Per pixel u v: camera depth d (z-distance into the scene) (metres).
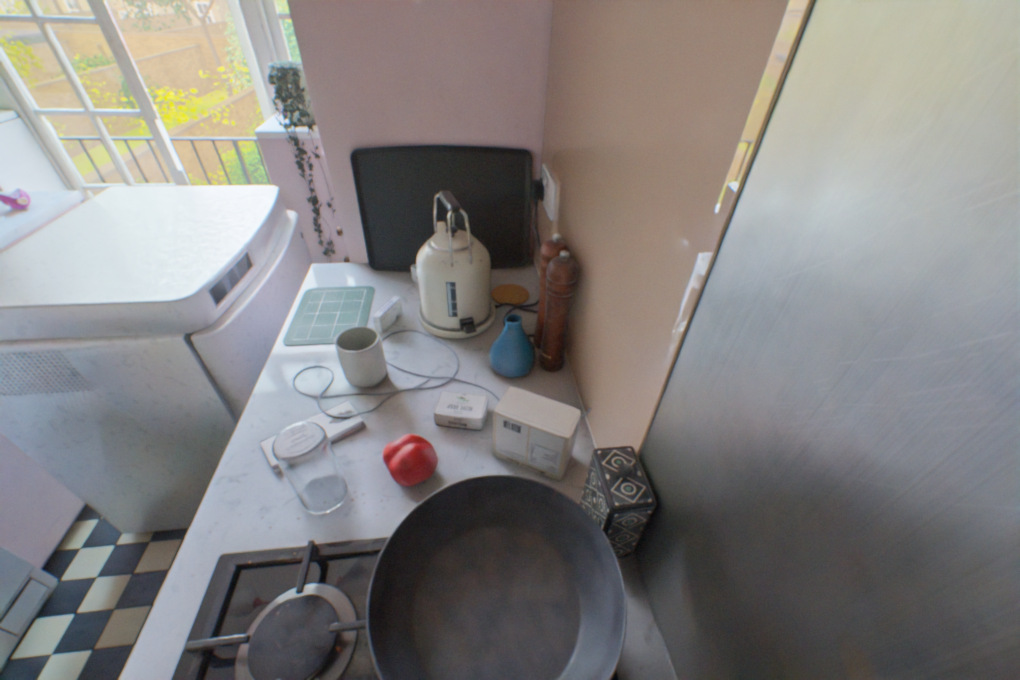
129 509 1.380
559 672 0.465
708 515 0.418
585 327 0.790
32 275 0.987
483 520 0.586
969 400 0.196
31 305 0.902
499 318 1.048
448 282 0.888
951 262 0.200
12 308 0.897
